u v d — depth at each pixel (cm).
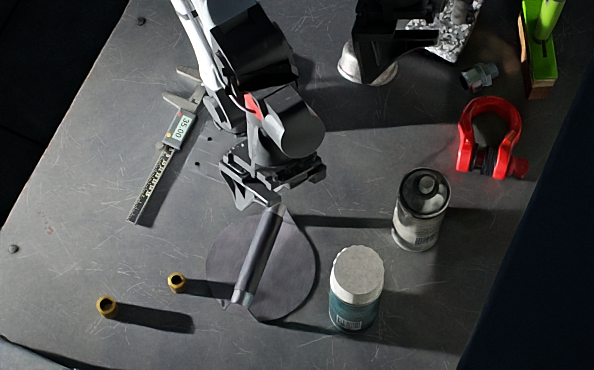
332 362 176.7
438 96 188.8
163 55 191.2
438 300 179.3
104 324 178.6
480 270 180.6
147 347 177.6
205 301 179.5
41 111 285.6
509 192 184.1
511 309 73.0
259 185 161.5
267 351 177.2
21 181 280.5
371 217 183.1
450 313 178.7
